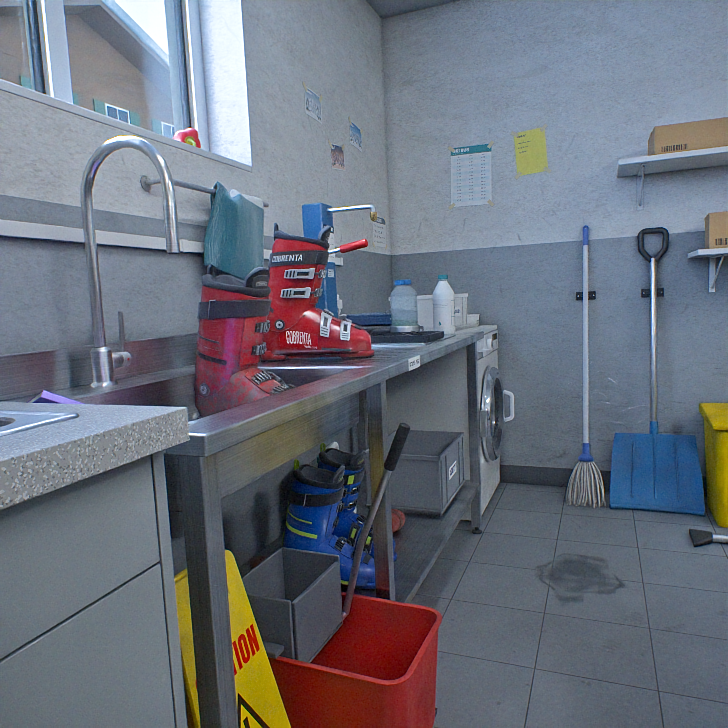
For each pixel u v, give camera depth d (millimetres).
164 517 724
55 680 579
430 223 3183
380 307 3119
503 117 2981
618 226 2847
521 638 1758
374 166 3045
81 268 1325
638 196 2795
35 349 1216
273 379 1297
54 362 1219
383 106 3174
